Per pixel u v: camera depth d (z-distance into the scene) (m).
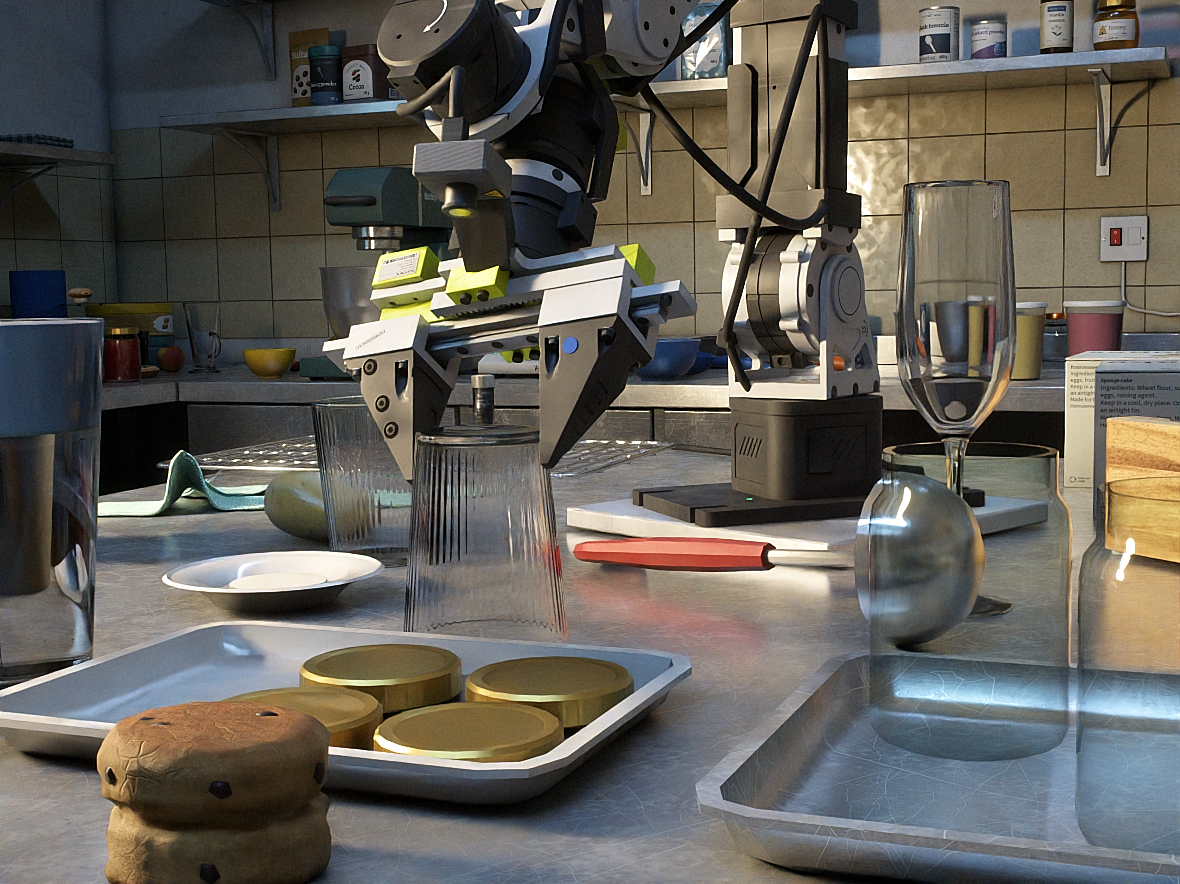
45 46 3.636
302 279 3.685
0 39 3.503
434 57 0.743
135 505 1.230
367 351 0.784
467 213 0.724
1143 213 2.980
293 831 0.440
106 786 0.440
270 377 3.114
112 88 3.834
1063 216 3.035
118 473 3.907
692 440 2.689
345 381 2.953
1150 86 2.953
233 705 0.476
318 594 0.836
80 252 3.757
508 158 0.806
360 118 3.364
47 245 3.652
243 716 0.462
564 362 0.728
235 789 0.426
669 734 0.591
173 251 3.813
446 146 0.712
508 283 0.760
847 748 0.565
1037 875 0.418
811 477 1.036
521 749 0.521
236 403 3.212
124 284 3.877
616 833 0.485
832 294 1.018
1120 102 2.975
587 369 0.722
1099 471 1.095
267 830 0.435
